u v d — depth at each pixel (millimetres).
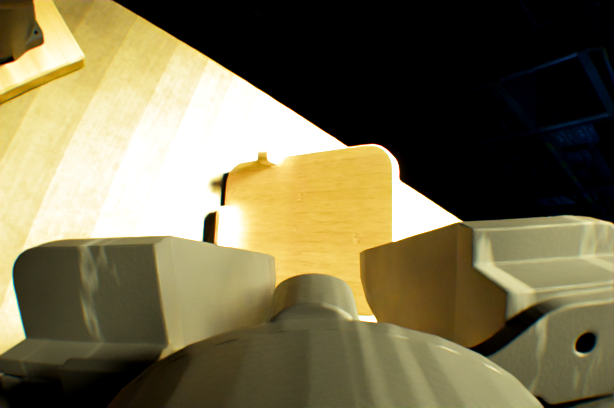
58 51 191
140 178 229
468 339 54
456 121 1823
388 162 193
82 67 213
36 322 56
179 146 246
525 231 51
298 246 217
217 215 243
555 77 1840
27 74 181
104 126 218
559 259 52
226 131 267
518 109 1502
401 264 84
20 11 146
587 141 1656
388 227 188
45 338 56
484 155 2026
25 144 191
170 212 238
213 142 261
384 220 190
